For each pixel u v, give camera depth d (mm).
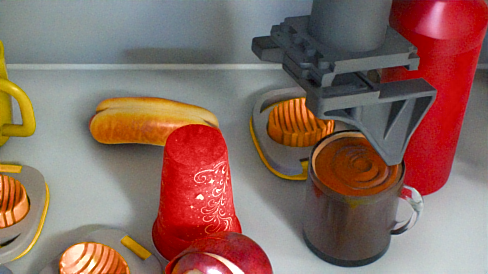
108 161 923
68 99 983
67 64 1015
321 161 809
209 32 992
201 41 1000
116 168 916
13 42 994
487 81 1018
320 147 822
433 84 804
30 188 875
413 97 714
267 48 750
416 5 781
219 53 1012
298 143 920
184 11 973
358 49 705
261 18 982
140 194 894
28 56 1007
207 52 1010
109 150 933
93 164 919
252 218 877
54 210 878
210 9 973
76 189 896
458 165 930
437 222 878
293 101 966
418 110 740
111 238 837
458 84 811
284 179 912
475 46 789
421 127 838
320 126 945
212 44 1003
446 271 839
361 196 783
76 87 996
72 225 866
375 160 811
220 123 963
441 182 899
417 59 723
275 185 906
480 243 862
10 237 837
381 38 714
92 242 815
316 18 710
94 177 908
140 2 964
